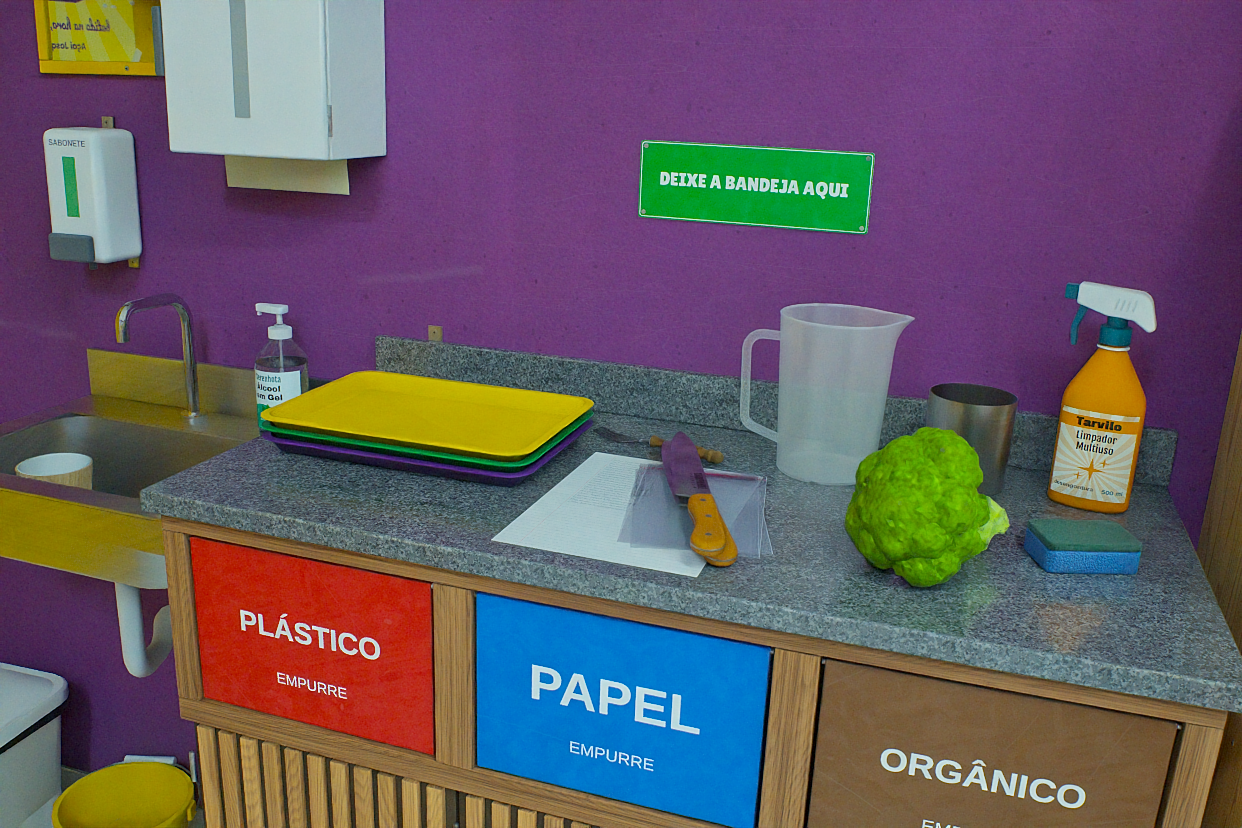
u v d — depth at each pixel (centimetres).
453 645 109.9
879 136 131.3
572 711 107.8
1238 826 99.3
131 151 164.5
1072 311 129.5
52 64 165.6
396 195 154.1
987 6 123.7
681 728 104.2
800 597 97.3
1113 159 123.7
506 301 152.9
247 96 139.9
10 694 186.3
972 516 94.9
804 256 138.0
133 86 163.5
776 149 135.4
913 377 137.6
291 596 115.5
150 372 175.3
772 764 101.7
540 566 102.2
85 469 154.4
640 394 148.0
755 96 134.7
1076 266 128.0
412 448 122.0
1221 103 118.7
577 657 106.0
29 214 176.5
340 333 163.1
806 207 136.1
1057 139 125.1
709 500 109.5
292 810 123.4
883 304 136.4
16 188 175.9
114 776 189.8
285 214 160.8
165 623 171.3
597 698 106.5
